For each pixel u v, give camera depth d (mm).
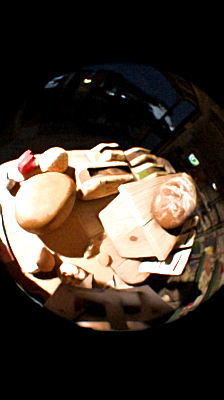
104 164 363
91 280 116
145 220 202
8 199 177
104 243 318
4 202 161
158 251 184
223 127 894
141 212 207
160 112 42161
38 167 300
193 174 2132
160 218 201
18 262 117
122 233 275
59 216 200
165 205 190
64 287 65
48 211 181
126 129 2815
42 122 1429
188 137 1694
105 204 400
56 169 279
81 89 1298
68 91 1578
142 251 234
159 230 211
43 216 169
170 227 199
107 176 336
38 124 1333
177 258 253
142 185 258
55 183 230
